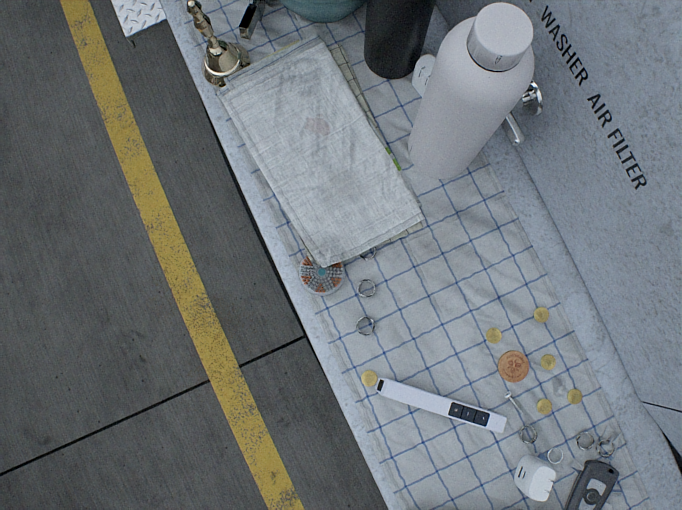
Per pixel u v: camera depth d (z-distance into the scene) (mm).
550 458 612
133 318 1626
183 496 1561
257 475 1569
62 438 1580
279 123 655
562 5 435
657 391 567
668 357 517
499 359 625
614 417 617
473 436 616
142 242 1655
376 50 608
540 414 619
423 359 627
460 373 625
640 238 481
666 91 374
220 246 1654
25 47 1739
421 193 651
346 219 640
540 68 517
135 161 1686
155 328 1623
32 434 1581
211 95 667
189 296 1634
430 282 637
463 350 627
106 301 1632
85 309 1629
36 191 1675
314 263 622
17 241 1655
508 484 609
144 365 1609
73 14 1753
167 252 1651
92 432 1595
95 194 1674
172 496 1561
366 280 630
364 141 649
